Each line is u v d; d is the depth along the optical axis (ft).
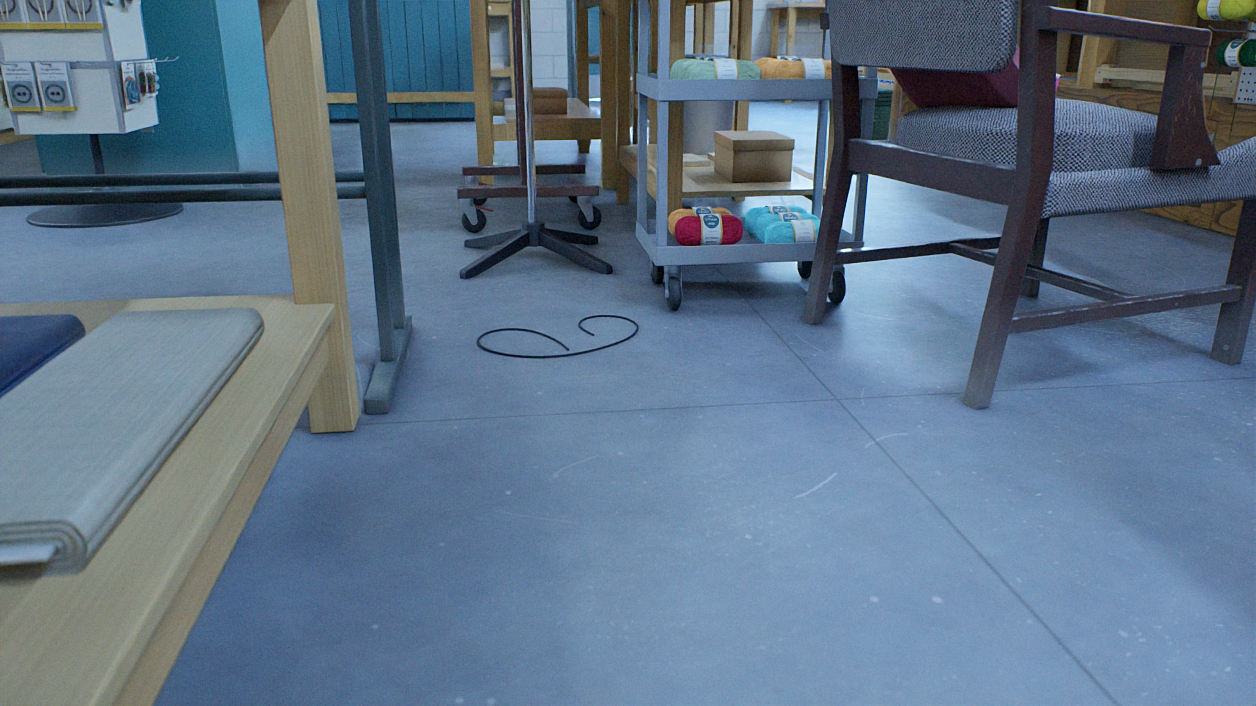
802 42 28.870
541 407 5.311
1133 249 9.164
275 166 14.049
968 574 3.683
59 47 9.752
